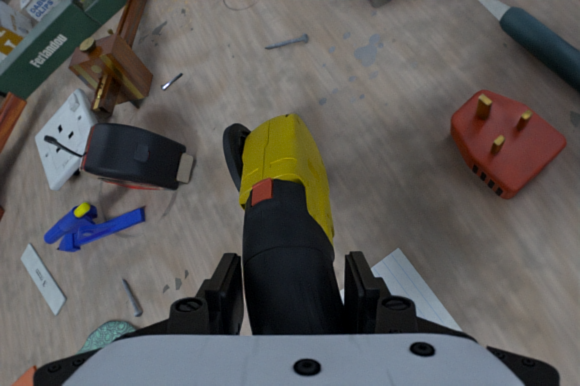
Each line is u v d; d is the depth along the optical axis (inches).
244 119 12.74
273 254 5.97
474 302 8.93
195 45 14.46
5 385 14.98
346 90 11.50
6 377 15.05
